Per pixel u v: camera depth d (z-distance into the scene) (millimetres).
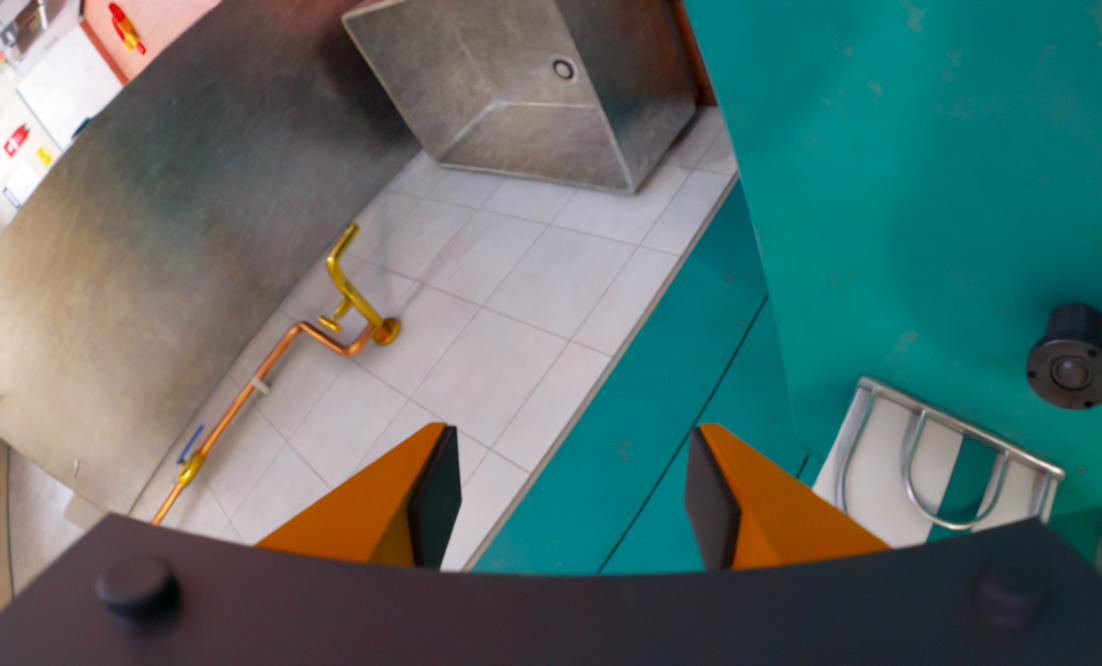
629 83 925
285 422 1040
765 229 260
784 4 162
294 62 1154
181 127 1002
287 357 1166
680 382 764
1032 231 157
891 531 253
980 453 256
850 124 184
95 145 858
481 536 742
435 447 101
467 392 908
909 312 236
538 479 756
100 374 985
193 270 1120
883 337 262
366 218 1387
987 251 180
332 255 935
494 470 800
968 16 120
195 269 1123
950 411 266
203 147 1057
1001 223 166
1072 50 99
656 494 680
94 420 987
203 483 1033
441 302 1067
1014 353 204
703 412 724
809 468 621
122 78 4370
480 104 1431
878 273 232
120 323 1005
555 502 725
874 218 211
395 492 81
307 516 72
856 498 268
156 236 1029
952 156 163
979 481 249
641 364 806
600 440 757
